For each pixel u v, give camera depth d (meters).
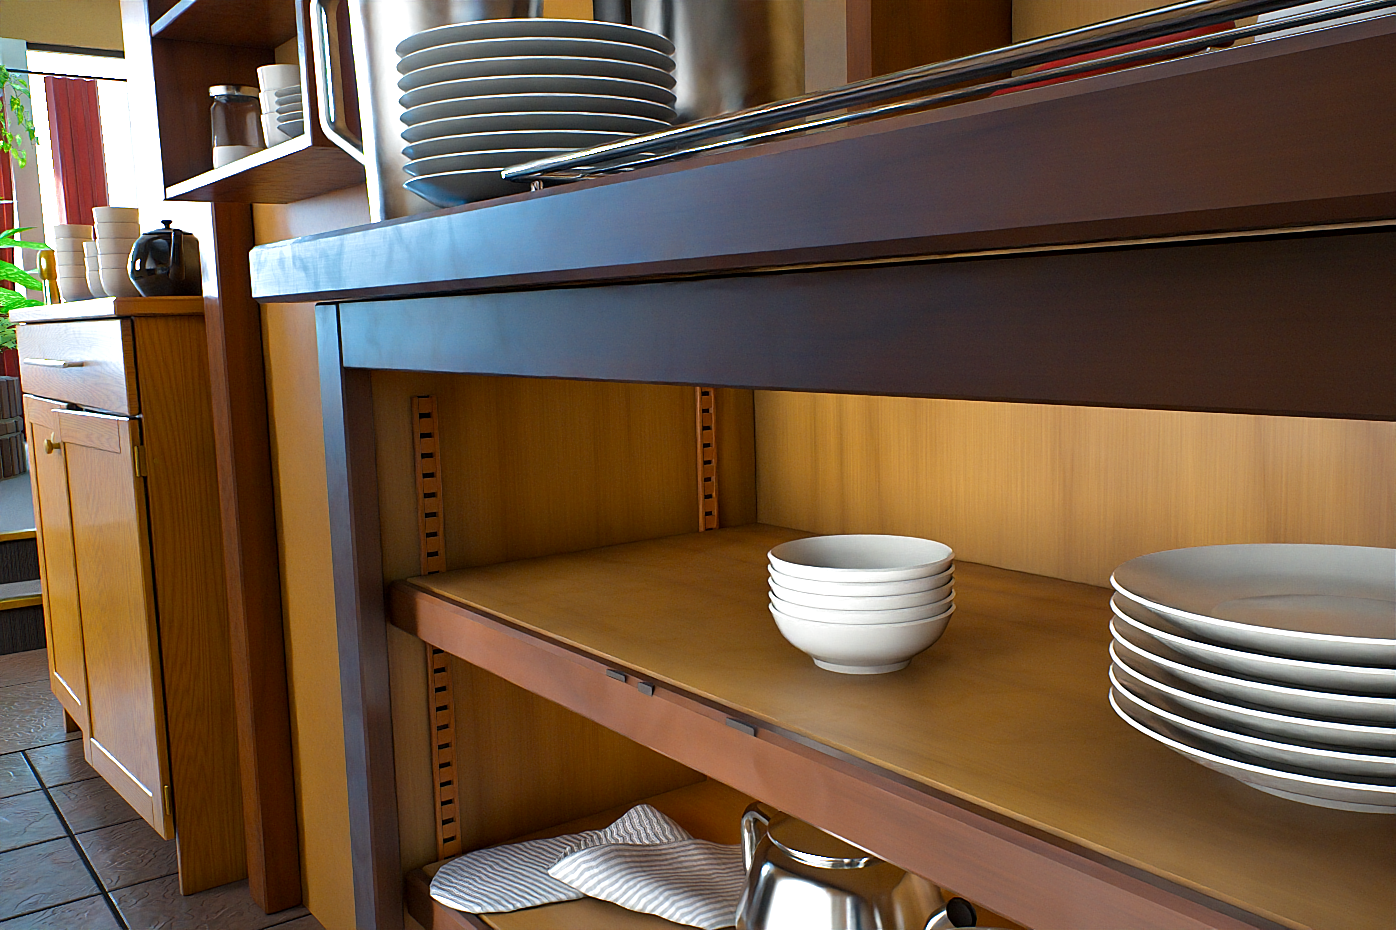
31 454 2.858
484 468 0.815
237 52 1.717
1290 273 0.271
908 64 0.678
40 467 2.806
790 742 0.466
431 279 0.580
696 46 0.745
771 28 0.756
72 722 2.985
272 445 1.960
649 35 0.619
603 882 0.739
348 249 0.660
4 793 2.608
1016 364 0.334
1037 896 0.374
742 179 0.387
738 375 0.432
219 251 1.894
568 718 0.869
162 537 2.036
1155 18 0.289
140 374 1.996
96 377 2.169
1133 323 0.303
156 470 2.022
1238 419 0.628
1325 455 0.594
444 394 0.794
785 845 0.605
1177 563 0.473
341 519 0.768
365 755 0.775
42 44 7.366
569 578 0.766
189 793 2.097
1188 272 0.290
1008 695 0.512
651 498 0.895
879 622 0.526
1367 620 0.419
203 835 2.116
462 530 0.810
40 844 2.343
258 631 1.978
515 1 0.744
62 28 7.375
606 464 0.870
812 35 0.869
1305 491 0.604
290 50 1.693
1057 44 0.311
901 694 0.518
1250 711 0.370
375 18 0.738
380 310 0.687
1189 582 0.462
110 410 2.103
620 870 0.744
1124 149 0.277
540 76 0.589
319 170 1.403
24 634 3.748
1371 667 0.374
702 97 0.749
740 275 0.427
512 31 0.591
